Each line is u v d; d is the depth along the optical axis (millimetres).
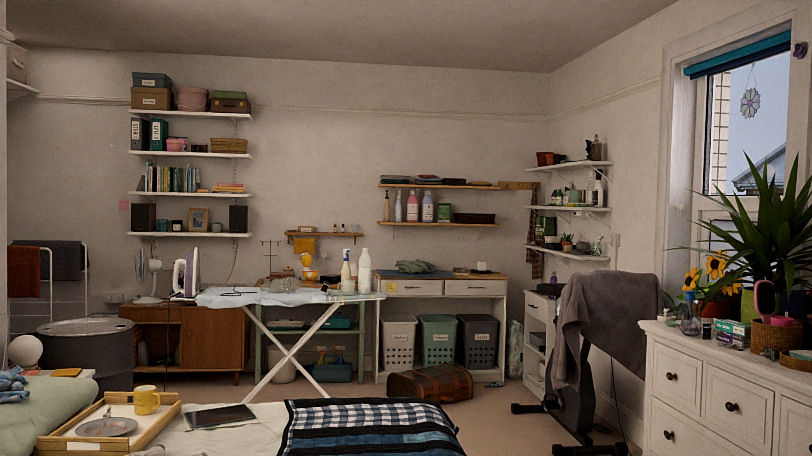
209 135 5110
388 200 5194
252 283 5209
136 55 5006
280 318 5253
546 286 4174
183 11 3898
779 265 2409
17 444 1995
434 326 5025
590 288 3362
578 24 3982
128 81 5007
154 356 5087
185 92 4835
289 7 3767
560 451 3592
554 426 4113
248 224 5183
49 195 4965
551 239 5043
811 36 2502
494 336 5119
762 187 2290
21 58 4613
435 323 5011
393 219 5345
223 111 4875
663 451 2520
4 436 2012
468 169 5413
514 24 4014
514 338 5157
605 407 4244
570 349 3314
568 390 3850
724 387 2147
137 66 5011
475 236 5444
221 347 4762
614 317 3386
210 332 4746
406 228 5363
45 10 3945
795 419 1825
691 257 3537
